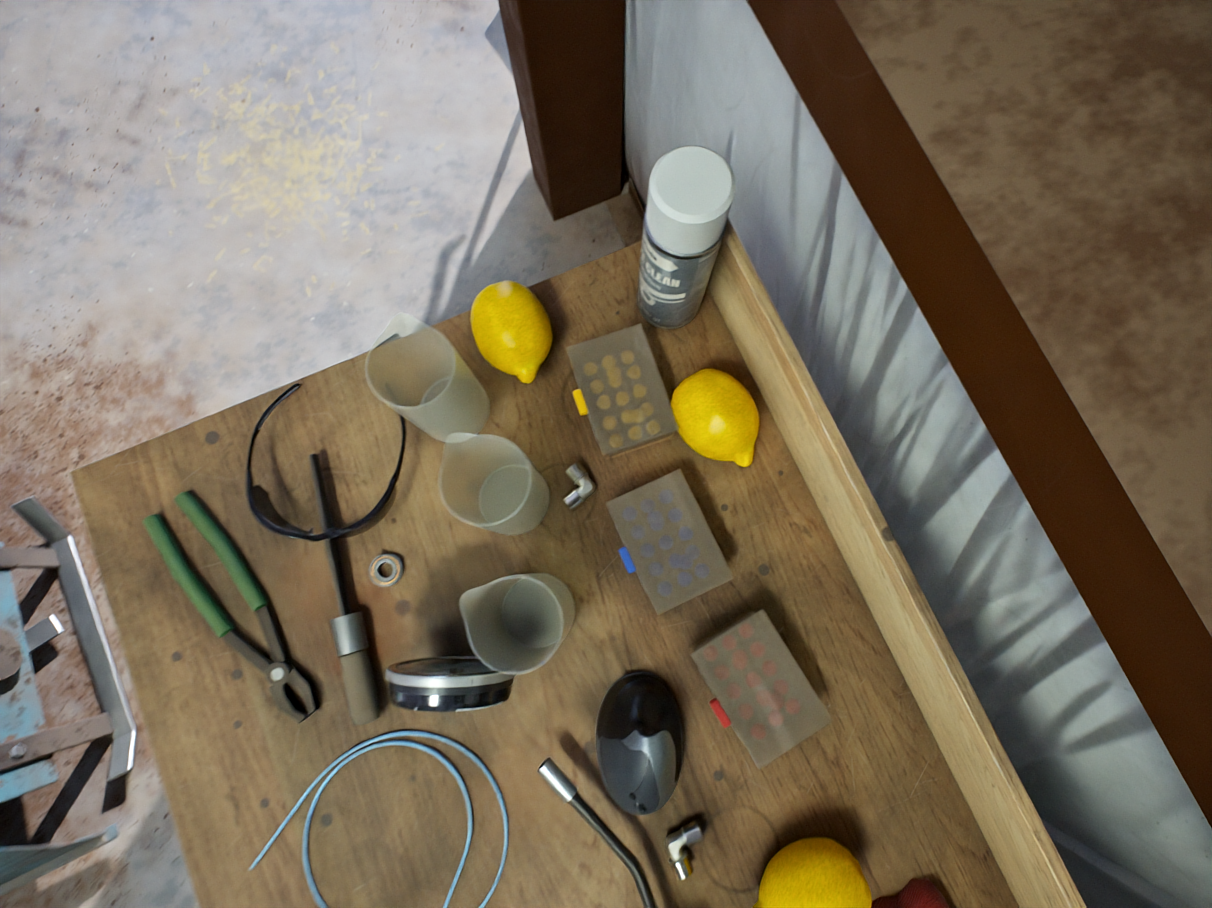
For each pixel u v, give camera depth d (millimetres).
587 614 578
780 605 581
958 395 679
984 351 327
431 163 1656
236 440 604
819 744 560
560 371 620
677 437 609
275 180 1642
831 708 565
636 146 1392
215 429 605
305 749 554
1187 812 614
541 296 634
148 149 1654
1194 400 287
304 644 570
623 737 508
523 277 1601
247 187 1638
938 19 323
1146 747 630
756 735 547
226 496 594
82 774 1378
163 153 1653
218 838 541
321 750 554
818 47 352
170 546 575
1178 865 660
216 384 1541
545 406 613
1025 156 309
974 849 546
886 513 943
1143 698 322
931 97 314
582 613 578
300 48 1715
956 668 477
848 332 831
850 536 551
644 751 489
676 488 556
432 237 1618
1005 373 319
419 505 594
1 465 1499
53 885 1338
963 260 315
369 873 537
